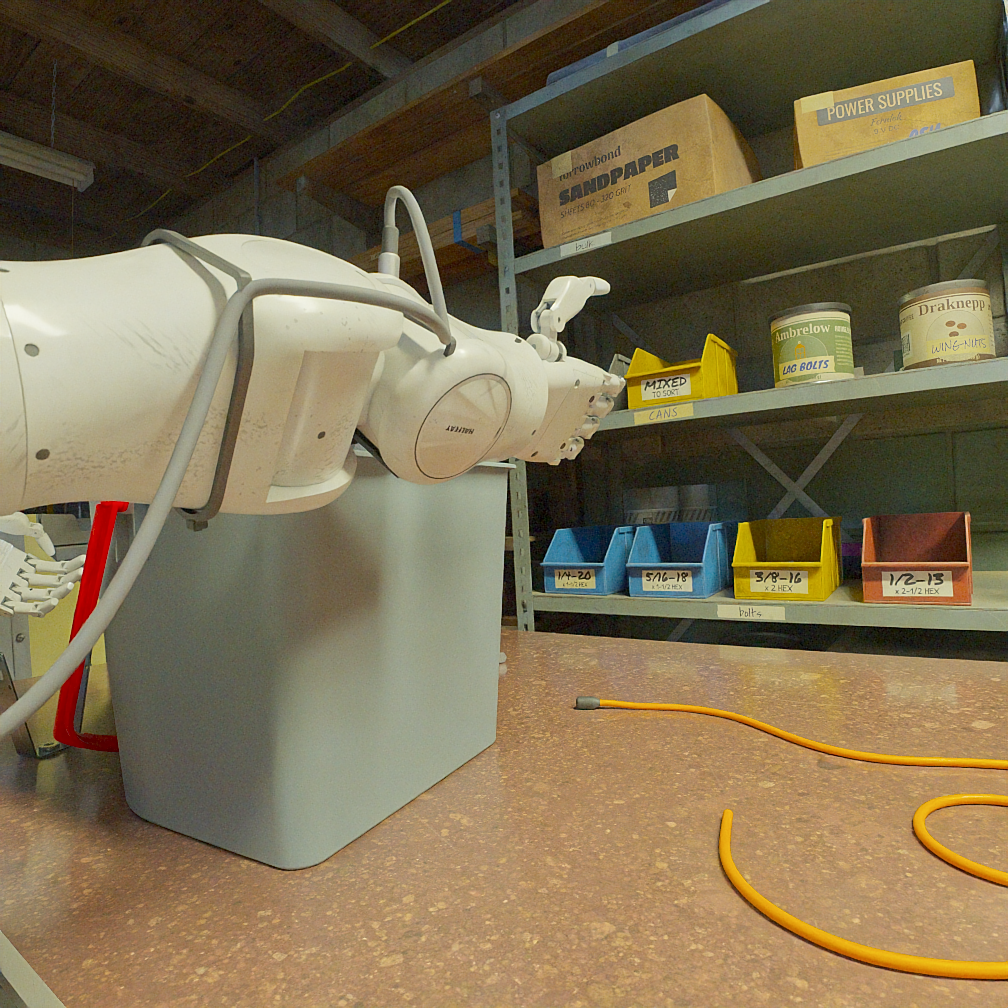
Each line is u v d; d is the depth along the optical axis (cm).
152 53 204.0
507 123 132.8
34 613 69.8
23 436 16.5
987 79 115.0
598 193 122.6
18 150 191.5
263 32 203.3
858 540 126.0
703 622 152.8
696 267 135.0
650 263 131.7
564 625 155.0
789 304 139.7
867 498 131.5
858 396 91.6
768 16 103.6
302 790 38.1
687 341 153.6
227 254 22.5
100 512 41.7
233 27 199.8
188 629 41.2
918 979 26.0
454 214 154.1
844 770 48.2
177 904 34.9
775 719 60.8
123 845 41.8
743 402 101.4
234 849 40.4
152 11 189.1
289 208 244.2
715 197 103.1
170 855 40.5
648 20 129.7
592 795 47.1
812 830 39.7
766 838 39.2
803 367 101.0
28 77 211.5
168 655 42.4
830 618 94.4
